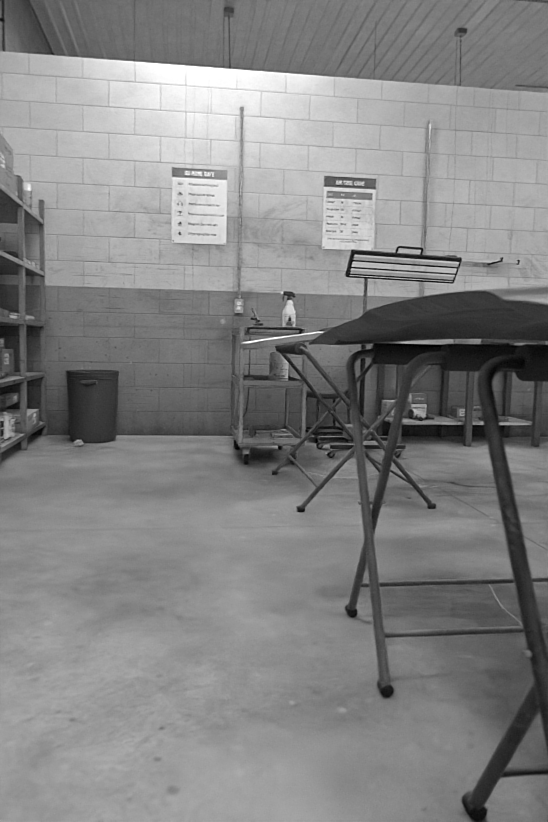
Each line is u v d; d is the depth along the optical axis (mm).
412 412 5500
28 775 1214
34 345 5428
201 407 5656
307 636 1818
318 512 3165
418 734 1370
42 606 1983
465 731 1384
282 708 1456
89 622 1878
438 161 5711
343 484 3815
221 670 1619
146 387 5579
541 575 2350
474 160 5751
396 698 1508
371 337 1815
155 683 1551
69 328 5451
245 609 1993
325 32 7365
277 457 4674
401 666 1659
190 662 1656
